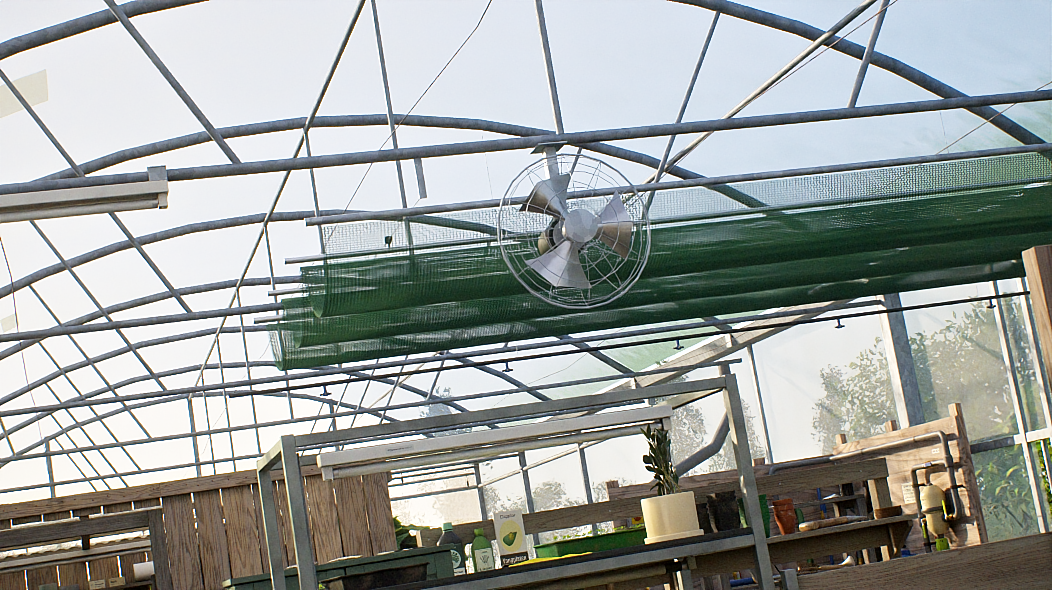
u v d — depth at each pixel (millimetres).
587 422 4151
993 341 28539
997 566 4107
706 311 5603
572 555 3954
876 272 5283
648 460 4020
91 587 9969
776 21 6823
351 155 4176
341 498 8165
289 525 8075
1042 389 7680
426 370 6231
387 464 4018
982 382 28146
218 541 7975
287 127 8282
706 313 5620
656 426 4211
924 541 8429
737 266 4709
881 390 30752
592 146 8679
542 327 5411
